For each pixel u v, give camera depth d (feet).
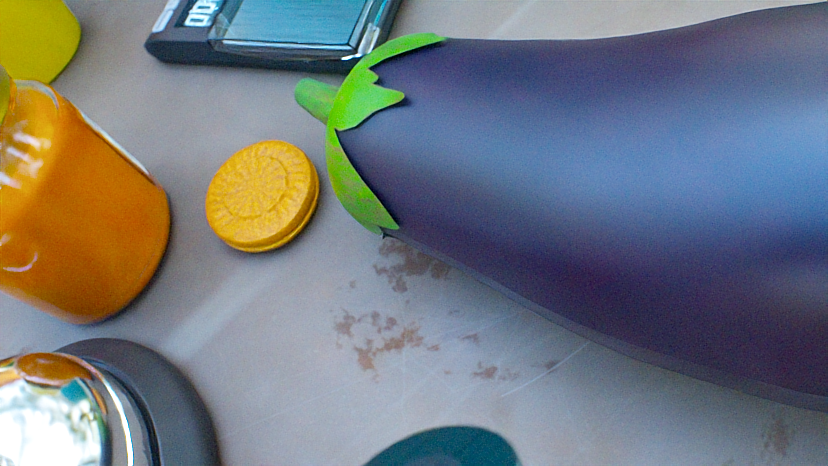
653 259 0.446
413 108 0.588
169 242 0.871
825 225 0.379
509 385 0.684
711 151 0.421
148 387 0.711
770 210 0.397
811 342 0.403
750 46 0.441
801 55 0.415
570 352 0.685
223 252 0.843
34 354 0.662
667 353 0.486
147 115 0.994
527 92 0.526
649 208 0.442
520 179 0.508
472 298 0.738
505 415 0.670
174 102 0.992
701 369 0.483
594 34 0.864
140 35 1.091
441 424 0.681
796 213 0.389
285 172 0.822
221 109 0.959
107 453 0.600
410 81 0.604
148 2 1.130
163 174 0.930
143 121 0.990
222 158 0.916
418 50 0.635
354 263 0.792
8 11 0.962
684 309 0.447
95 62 1.091
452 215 0.564
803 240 0.386
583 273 0.486
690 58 0.462
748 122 0.413
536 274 0.520
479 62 0.581
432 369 0.711
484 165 0.531
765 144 0.403
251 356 0.767
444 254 0.611
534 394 0.673
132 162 0.824
